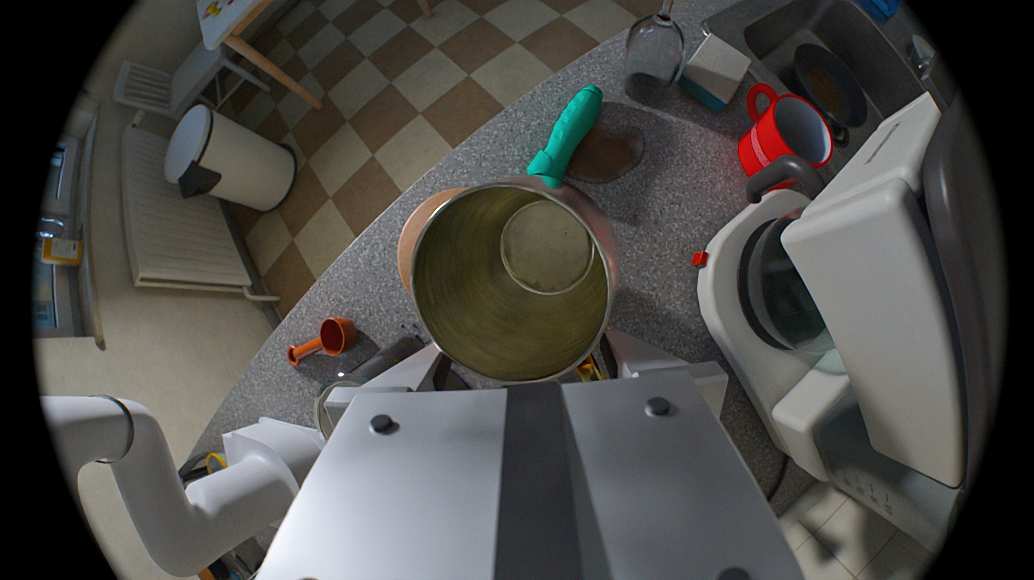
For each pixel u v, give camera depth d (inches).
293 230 56.66
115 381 20.51
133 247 28.12
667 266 14.73
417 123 54.16
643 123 14.93
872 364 5.15
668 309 14.69
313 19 58.78
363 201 54.93
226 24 27.35
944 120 1.98
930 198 2.30
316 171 56.39
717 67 13.12
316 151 56.57
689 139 14.66
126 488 5.85
